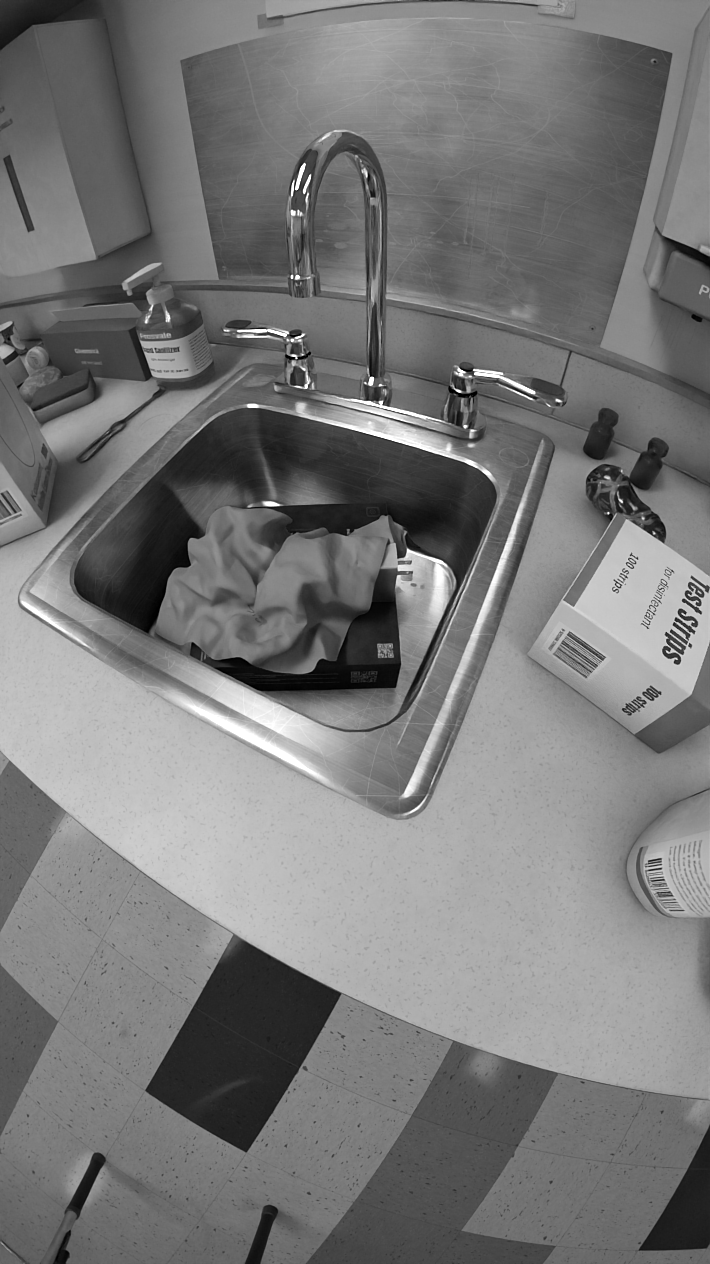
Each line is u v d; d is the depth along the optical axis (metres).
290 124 0.308
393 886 0.262
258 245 0.465
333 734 0.310
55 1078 0.755
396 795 0.287
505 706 0.317
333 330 0.524
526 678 0.326
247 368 0.556
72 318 0.553
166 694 0.327
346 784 0.291
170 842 0.278
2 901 1.000
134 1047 0.830
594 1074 0.188
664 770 0.285
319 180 0.215
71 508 0.442
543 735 0.305
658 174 0.219
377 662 0.436
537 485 0.421
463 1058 0.817
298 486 0.589
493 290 0.408
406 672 0.498
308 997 0.913
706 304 0.234
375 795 0.287
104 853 1.087
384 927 0.250
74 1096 0.735
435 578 0.558
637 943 0.229
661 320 0.338
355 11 0.175
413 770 0.295
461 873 0.263
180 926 0.998
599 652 0.274
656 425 0.421
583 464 0.445
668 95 0.150
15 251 0.449
